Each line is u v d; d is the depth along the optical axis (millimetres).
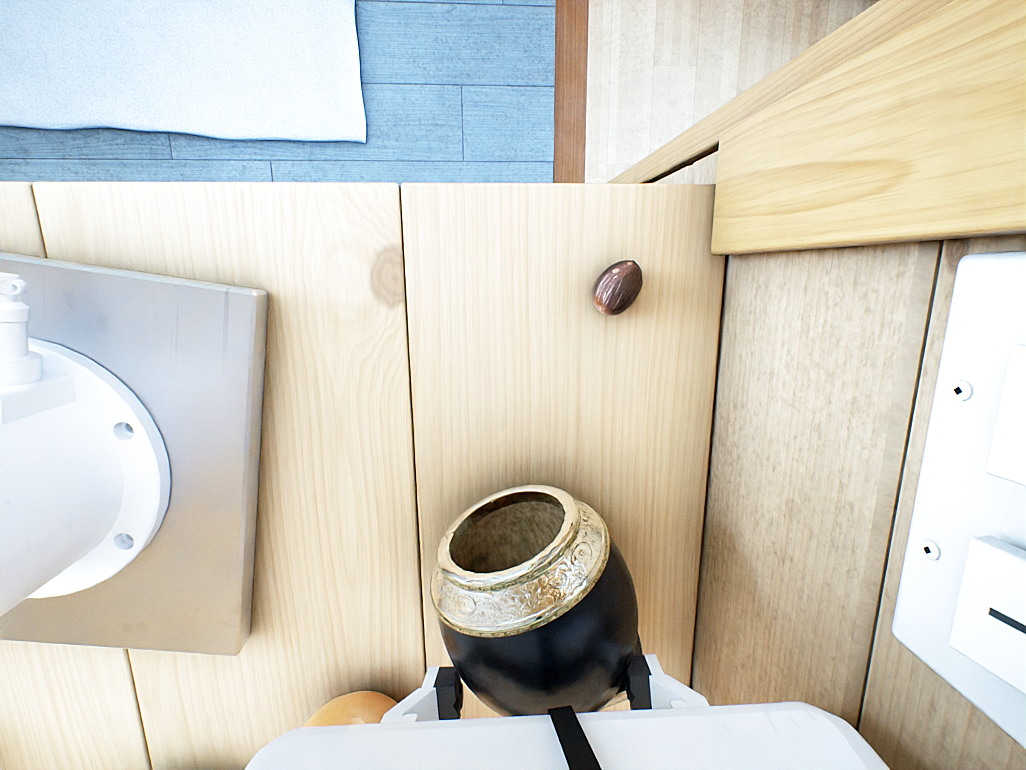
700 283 251
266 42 981
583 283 247
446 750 160
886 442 158
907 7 142
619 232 243
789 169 181
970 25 115
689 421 267
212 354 224
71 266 212
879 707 164
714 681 278
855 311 169
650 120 1082
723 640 267
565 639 186
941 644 134
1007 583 108
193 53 975
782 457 211
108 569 232
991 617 112
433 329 246
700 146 270
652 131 1087
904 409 154
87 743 281
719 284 252
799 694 204
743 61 1071
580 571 193
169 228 227
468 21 1011
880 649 163
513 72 1037
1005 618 109
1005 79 108
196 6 959
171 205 225
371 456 257
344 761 159
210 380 226
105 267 225
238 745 289
